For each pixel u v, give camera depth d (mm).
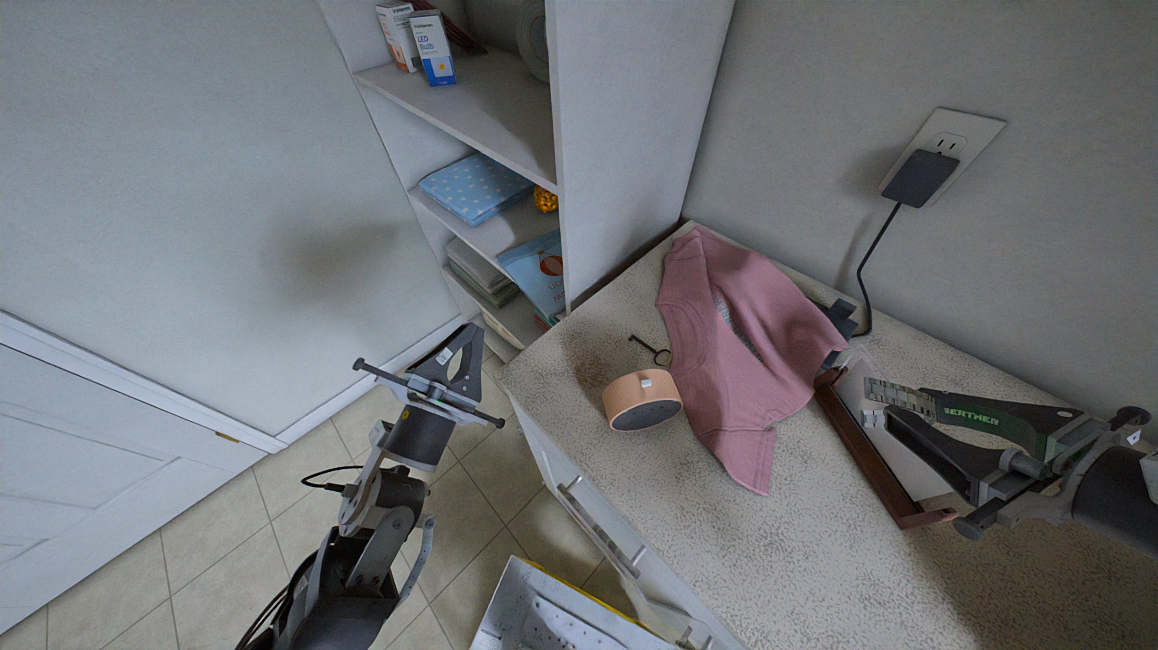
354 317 1288
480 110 657
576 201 503
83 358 818
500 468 1305
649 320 604
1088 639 338
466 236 925
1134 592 359
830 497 423
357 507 289
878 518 408
